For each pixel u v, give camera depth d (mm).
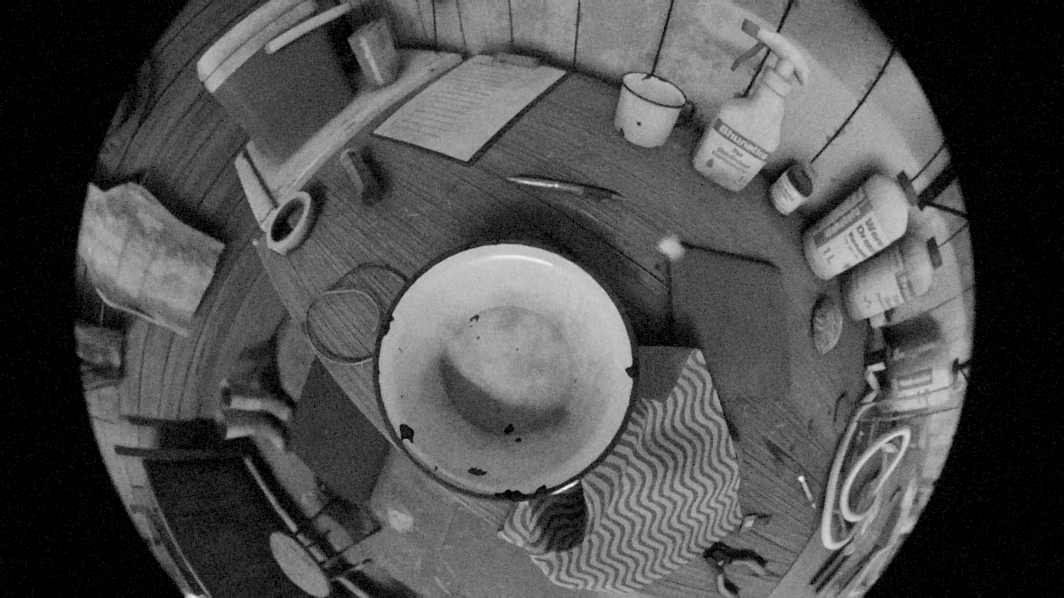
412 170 326
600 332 212
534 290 242
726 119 217
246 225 714
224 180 518
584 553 187
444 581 782
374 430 860
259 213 353
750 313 240
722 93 261
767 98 160
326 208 318
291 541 462
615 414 181
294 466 941
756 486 192
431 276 216
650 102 250
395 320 206
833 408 202
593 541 192
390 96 416
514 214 296
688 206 296
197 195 430
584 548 189
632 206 296
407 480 950
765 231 285
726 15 146
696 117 331
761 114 180
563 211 296
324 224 309
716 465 191
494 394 238
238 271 767
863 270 199
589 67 373
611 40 299
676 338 240
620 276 271
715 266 259
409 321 213
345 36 552
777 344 228
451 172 320
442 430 206
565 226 290
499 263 225
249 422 798
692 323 242
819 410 206
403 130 350
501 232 290
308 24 200
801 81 114
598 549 188
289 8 142
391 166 331
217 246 588
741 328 236
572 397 230
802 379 223
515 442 217
